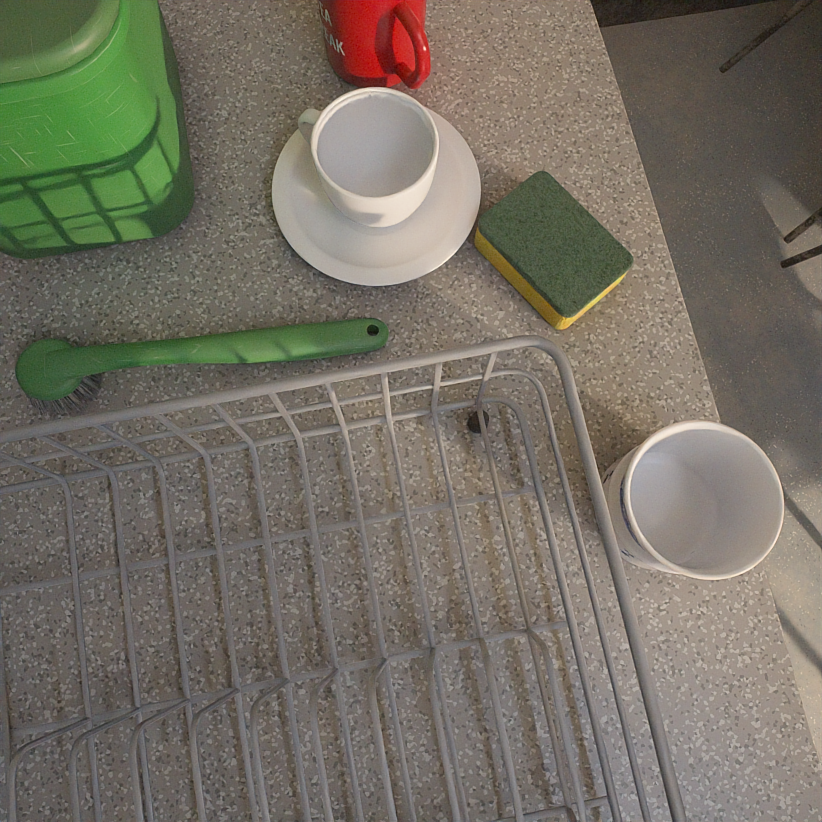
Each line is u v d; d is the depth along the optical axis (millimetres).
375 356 479
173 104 470
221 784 418
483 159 514
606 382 475
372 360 479
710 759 421
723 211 1505
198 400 344
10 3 306
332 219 495
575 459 463
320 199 498
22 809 415
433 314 486
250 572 446
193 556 429
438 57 534
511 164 513
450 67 532
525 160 514
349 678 432
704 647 436
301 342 462
